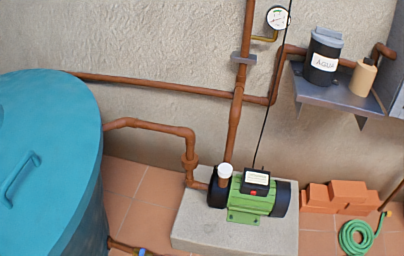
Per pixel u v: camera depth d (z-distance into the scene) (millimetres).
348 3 538
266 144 932
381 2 495
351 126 789
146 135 1043
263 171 784
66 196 412
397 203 970
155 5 680
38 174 427
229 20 669
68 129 543
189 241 771
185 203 885
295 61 694
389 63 551
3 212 339
